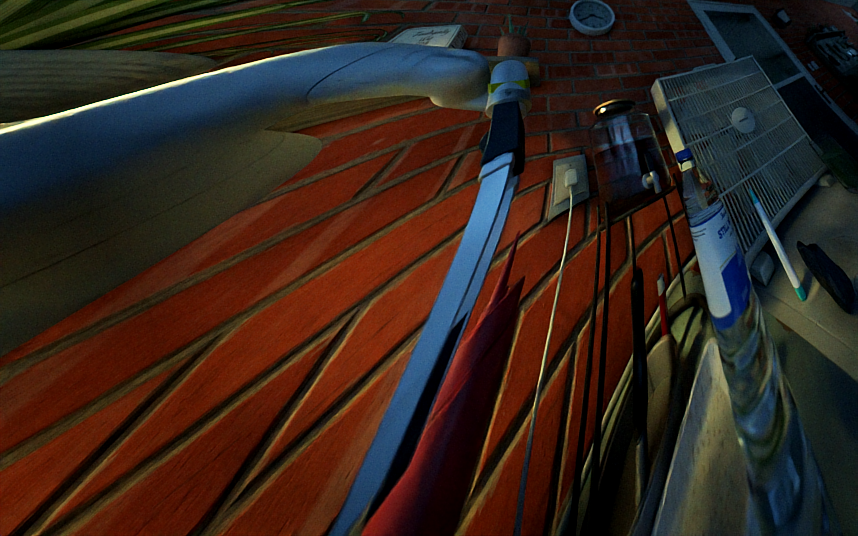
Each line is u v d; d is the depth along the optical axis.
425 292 0.378
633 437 0.289
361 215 0.408
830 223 0.408
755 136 0.584
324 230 0.400
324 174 0.434
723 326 0.214
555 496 0.354
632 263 0.405
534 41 0.821
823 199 0.472
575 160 0.532
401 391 0.161
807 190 0.494
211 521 0.330
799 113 1.093
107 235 0.246
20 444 0.346
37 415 0.351
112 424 0.347
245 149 0.263
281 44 0.558
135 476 0.338
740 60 0.854
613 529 0.285
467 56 0.317
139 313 0.374
